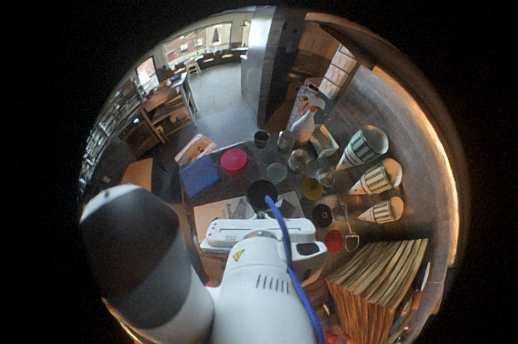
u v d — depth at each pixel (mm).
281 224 89
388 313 109
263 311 60
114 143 453
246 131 1597
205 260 389
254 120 1660
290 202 491
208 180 448
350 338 337
